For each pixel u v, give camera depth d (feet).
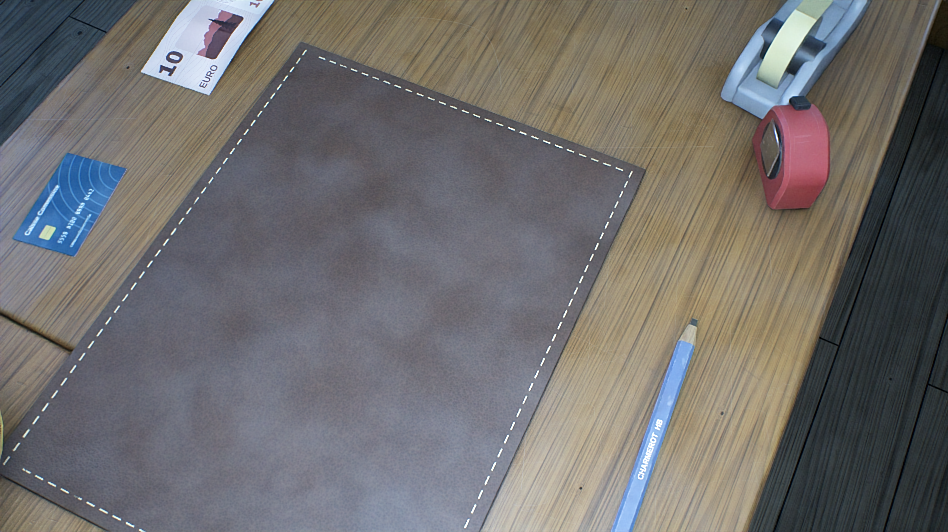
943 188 6.009
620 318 2.226
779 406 2.118
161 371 2.149
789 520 4.978
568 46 2.643
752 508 2.007
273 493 2.010
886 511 5.000
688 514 1.999
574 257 2.293
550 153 2.446
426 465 2.040
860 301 5.614
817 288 2.264
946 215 5.909
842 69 2.599
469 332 2.195
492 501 2.002
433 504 1.998
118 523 1.980
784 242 2.328
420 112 2.513
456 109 2.518
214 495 2.009
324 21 2.692
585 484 2.031
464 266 2.282
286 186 2.398
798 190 2.273
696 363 2.169
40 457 2.051
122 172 2.431
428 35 2.664
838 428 5.227
